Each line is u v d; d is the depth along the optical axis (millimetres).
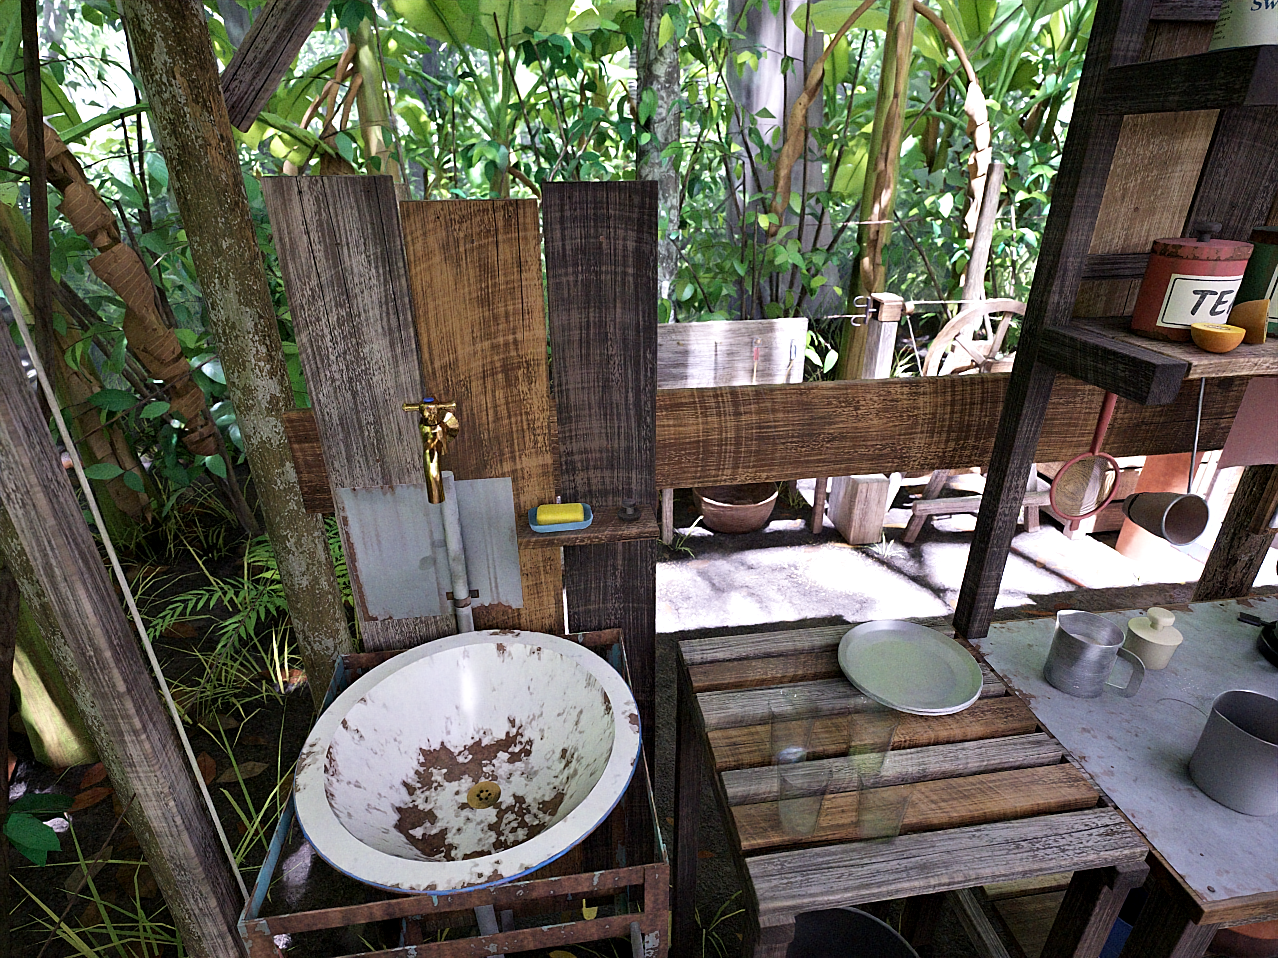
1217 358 782
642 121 3253
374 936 1509
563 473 1062
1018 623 1203
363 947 1488
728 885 1615
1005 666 1103
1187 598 2632
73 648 687
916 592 2678
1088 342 858
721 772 884
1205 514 1031
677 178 3657
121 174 1855
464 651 1096
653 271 951
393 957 762
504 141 3762
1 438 593
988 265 4623
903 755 906
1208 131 894
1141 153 893
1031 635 1173
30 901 1466
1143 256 942
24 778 1707
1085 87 835
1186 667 1098
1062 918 879
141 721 742
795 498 3307
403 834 915
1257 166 923
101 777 1738
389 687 1032
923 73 22756
